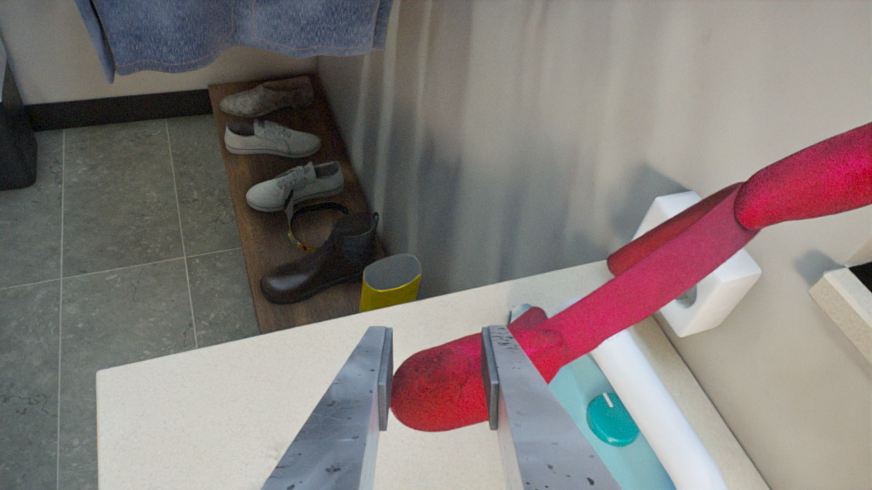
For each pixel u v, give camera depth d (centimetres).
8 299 155.8
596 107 67.6
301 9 94.4
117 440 48.6
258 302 150.8
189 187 189.0
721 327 55.9
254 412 51.6
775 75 46.2
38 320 153.1
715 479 37.8
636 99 61.2
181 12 85.8
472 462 51.3
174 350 152.8
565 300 63.9
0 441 133.3
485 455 51.9
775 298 49.8
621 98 63.4
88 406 140.8
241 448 49.5
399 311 60.2
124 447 48.3
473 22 92.4
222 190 190.1
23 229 170.5
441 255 125.2
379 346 17.2
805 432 49.3
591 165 70.4
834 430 46.8
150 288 163.6
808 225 45.8
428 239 131.3
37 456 132.3
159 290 163.5
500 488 50.2
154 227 177.1
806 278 46.8
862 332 41.2
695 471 38.0
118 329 154.5
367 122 161.9
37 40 176.2
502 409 14.9
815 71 43.1
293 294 150.6
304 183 170.0
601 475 11.9
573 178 74.4
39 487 128.4
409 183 136.9
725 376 56.5
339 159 188.4
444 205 118.3
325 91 206.9
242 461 48.8
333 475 11.9
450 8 99.4
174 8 84.9
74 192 181.6
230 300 164.5
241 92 196.8
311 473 12.0
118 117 201.7
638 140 62.0
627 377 42.4
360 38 99.3
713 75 51.6
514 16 80.8
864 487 45.3
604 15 63.6
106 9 82.3
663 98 57.7
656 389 41.5
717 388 57.8
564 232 78.6
